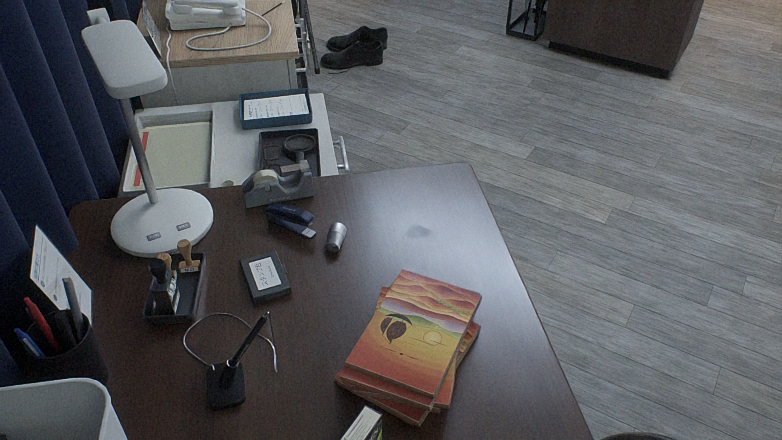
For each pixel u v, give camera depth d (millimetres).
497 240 1167
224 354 978
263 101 1673
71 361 859
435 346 915
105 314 1035
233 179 1431
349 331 1012
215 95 1736
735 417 1724
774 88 2983
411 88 2970
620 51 3033
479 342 998
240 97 1672
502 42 3311
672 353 1877
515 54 3216
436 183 1288
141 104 1662
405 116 2796
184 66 1668
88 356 880
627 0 2886
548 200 2383
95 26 889
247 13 1861
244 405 914
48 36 1189
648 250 2191
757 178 2487
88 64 1417
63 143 1162
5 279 925
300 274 1102
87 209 1223
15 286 942
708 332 1934
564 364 1846
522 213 2329
